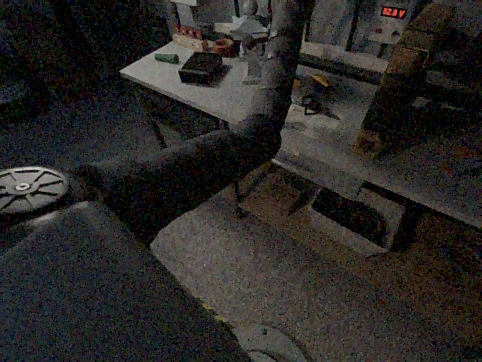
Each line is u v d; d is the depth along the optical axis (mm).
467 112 784
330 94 943
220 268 1397
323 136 800
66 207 203
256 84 1015
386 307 1230
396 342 1139
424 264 980
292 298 1279
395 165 709
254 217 1590
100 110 2428
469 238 1037
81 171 261
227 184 389
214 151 357
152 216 264
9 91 2148
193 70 1006
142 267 121
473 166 571
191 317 108
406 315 1204
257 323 1217
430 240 1040
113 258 122
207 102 955
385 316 1206
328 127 826
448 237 1045
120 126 2254
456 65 721
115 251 125
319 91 959
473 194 635
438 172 685
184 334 101
